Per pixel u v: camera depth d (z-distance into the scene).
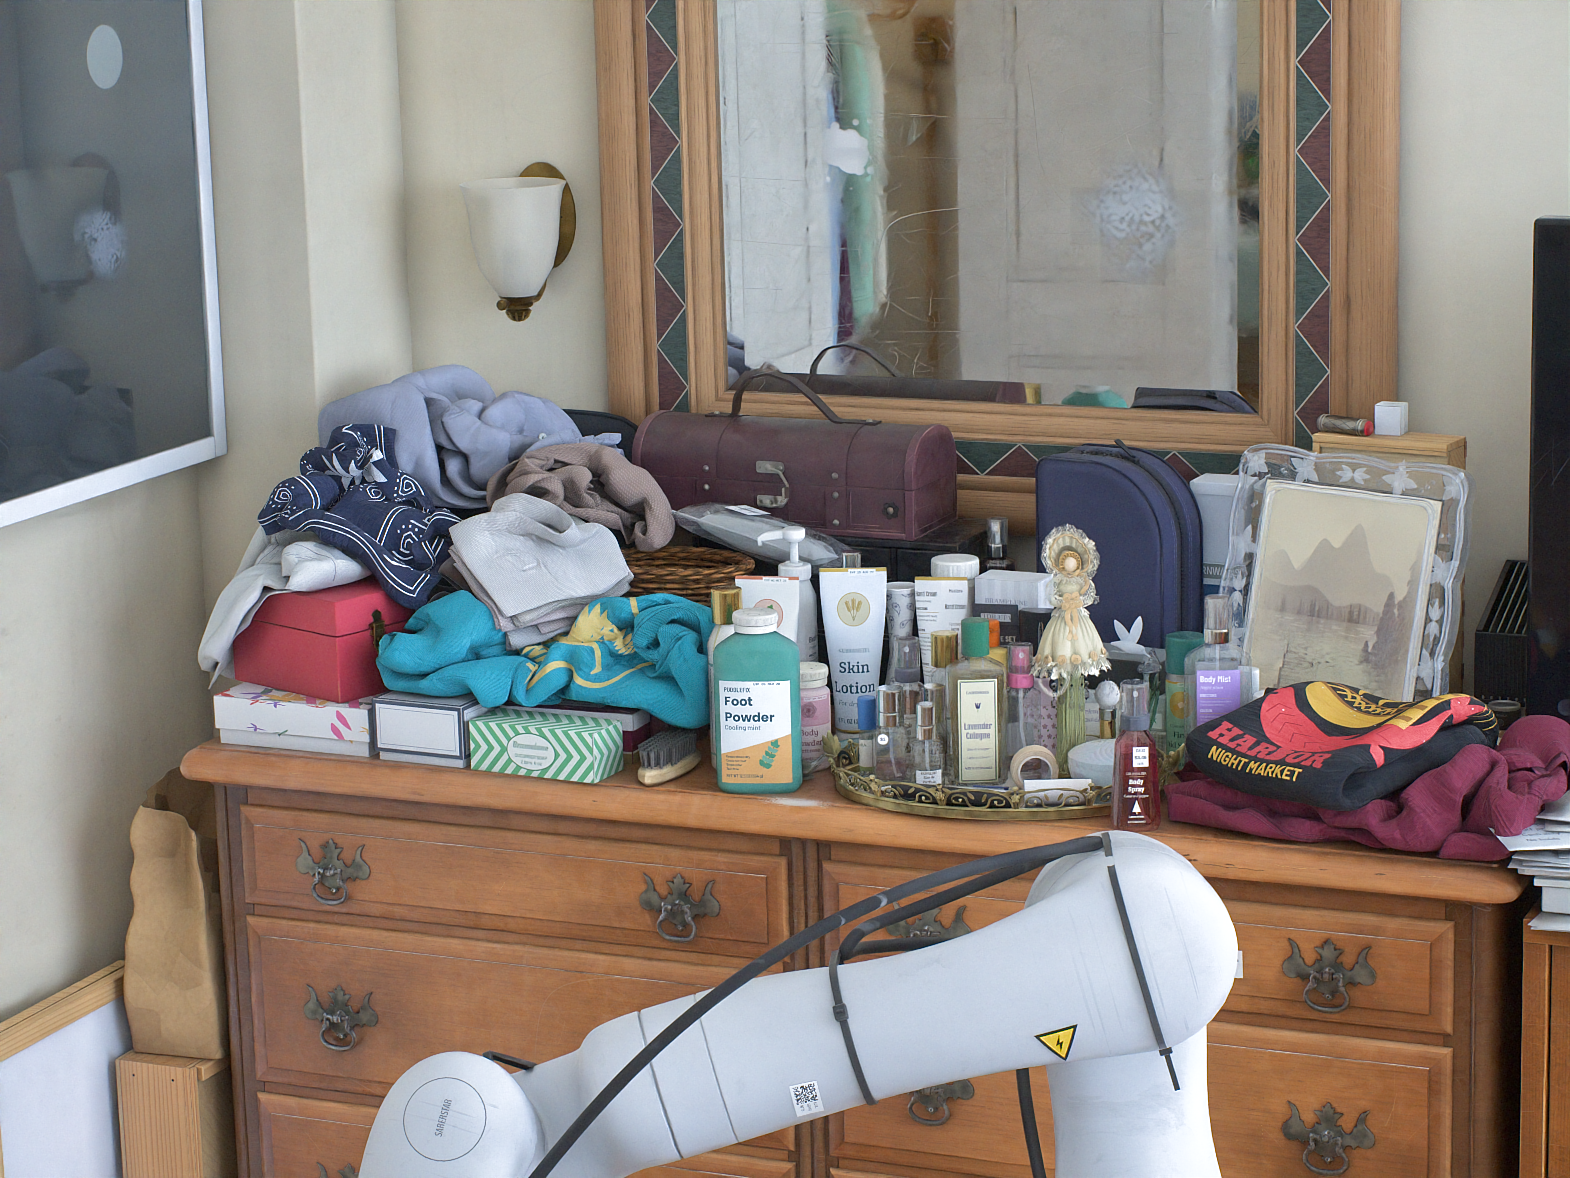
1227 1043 3.387
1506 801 3.217
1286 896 3.343
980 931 1.646
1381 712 3.412
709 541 3.880
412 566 3.763
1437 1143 3.326
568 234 4.082
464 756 3.649
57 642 3.870
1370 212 3.682
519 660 3.649
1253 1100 3.386
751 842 3.551
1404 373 3.743
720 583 3.735
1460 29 3.649
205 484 4.096
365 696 3.740
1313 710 3.397
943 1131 3.521
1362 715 3.405
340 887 3.737
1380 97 3.655
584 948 3.650
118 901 4.006
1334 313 3.723
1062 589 3.504
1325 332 3.732
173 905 3.866
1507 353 3.697
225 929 3.820
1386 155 3.667
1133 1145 1.707
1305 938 3.333
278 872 3.765
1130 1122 1.711
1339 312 3.721
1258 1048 3.376
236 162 3.994
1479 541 3.748
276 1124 3.831
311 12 3.953
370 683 3.742
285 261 3.996
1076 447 3.771
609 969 3.635
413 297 4.183
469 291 4.153
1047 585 3.509
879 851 3.498
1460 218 3.688
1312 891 3.332
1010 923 1.642
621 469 3.804
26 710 3.826
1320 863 3.295
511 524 3.718
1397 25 3.647
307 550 3.757
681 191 3.985
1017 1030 1.640
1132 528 3.676
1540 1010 3.254
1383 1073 3.330
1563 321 3.436
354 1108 3.794
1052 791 3.433
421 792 3.650
